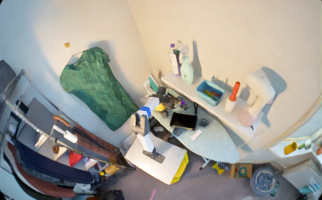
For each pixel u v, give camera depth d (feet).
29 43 1.207
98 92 3.143
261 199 2.246
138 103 4.958
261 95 1.021
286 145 1.504
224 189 3.401
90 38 2.443
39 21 1.145
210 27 1.489
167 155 2.737
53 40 1.733
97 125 4.016
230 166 4.005
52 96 2.344
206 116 3.071
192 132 2.883
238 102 1.854
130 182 4.564
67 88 2.389
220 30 1.391
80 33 2.178
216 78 2.158
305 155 1.241
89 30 2.302
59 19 1.557
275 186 2.236
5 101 0.533
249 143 2.366
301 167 1.213
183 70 2.231
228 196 3.108
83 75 2.618
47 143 1.913
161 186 4.223
